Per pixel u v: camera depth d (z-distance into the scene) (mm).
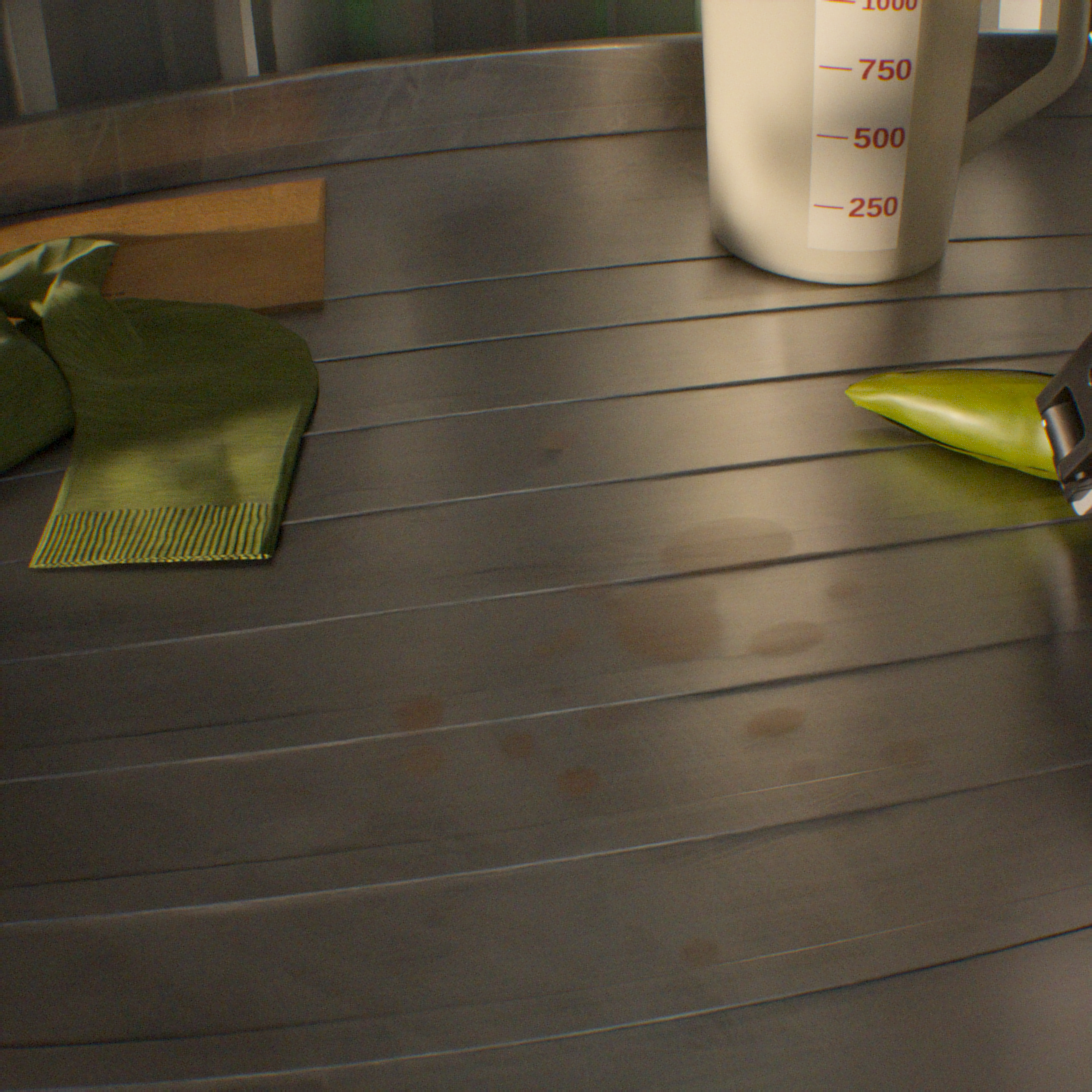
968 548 409
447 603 395
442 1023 287
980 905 306
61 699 370
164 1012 290
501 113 652
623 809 335
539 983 296
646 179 625
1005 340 502
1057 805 328
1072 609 383
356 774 347
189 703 368
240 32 689
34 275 563
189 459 452
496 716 359
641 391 479
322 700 368
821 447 449
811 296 530
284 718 361
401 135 651
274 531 420
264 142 640
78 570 415
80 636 388
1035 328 512
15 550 421
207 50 692
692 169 634
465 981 297
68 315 495
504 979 297
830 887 313
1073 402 356
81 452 454
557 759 349
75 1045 281
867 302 527
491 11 707
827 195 510
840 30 464
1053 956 293
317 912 313
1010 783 335
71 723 363
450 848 325
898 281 542
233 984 297
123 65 687
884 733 351
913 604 390
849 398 475
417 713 361
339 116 639
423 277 551
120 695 371
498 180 630
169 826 334
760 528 419
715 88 519
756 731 354
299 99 629
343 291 545
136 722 363
